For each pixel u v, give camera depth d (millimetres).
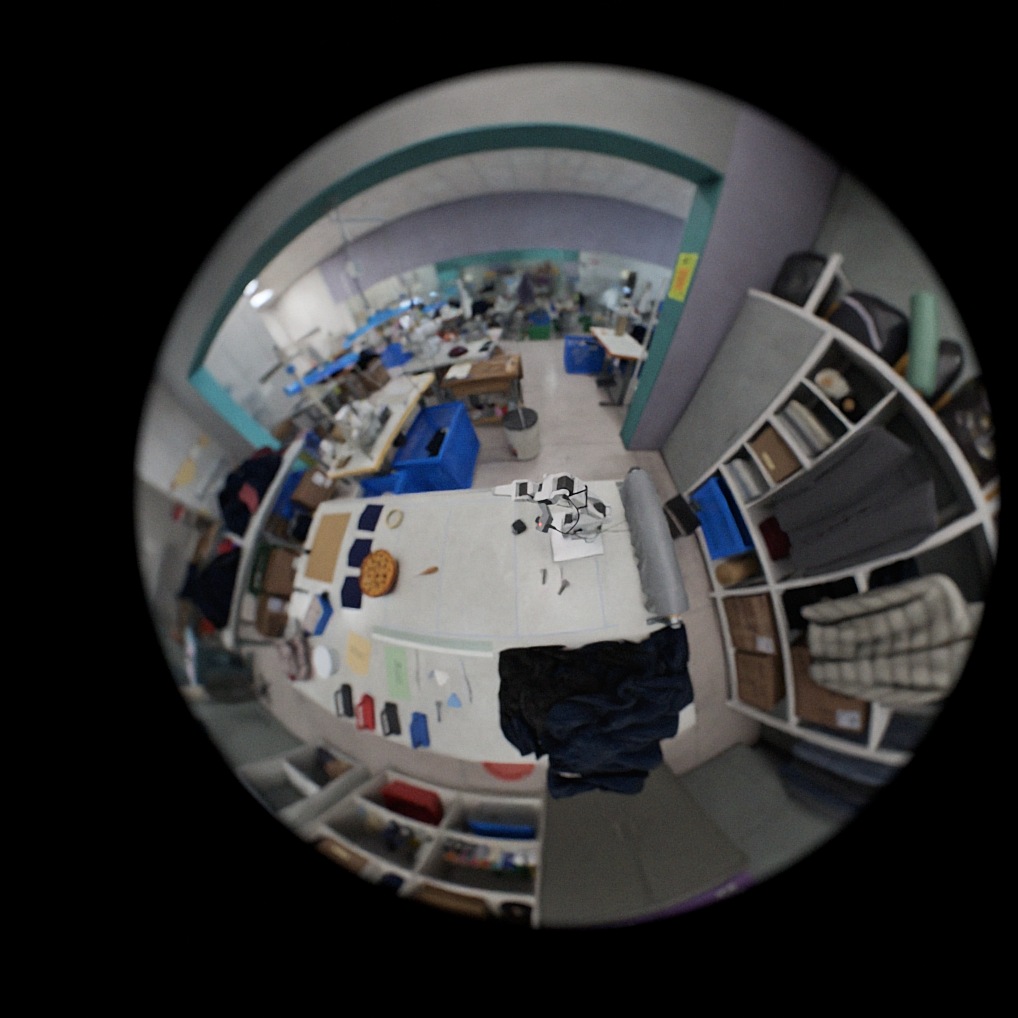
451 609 503
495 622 499
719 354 935
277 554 639
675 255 2539
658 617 519
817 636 345
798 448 577
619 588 573
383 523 621
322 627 345
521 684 373
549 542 641
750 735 555
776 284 375
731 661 874
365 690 295
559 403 2336
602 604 546
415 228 1391
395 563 521
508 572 581
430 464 1133
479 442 1884
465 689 377
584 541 638
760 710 665
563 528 549
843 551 327
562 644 480
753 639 770
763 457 820
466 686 382
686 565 1377
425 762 472
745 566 1083
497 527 656
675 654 431
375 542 577
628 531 674
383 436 936
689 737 671
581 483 393
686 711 353
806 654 405
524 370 2826
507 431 1532
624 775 161
